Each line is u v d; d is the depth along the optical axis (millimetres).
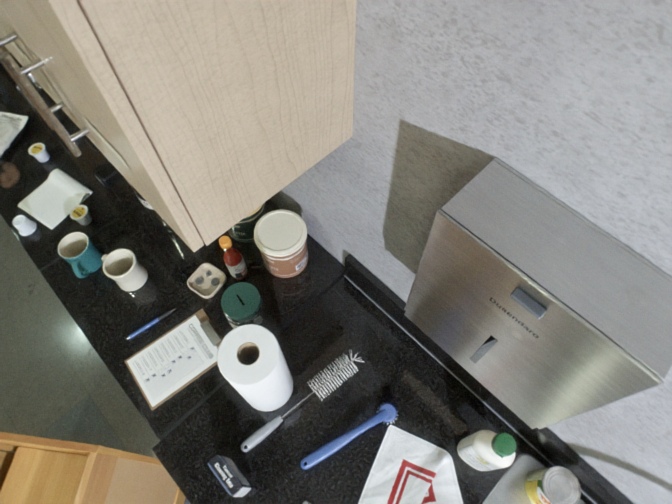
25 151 1462
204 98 495
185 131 506
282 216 1154
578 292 473
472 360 713
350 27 599
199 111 502
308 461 988
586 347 474
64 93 629
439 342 787
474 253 520
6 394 1943
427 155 669
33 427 1875
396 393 1075
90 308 1185
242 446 1001
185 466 995
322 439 1024
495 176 551
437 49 528
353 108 734
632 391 462
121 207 1348
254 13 471
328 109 684
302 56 567
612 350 445
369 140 759
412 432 1031
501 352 624
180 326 1156
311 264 1251
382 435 1028
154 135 478
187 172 550
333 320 1168
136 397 1070
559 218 520
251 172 644
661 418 646
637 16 353
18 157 1449
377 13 561
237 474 919
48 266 1248
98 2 353
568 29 400
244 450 1000
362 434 1029
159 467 1450
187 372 1097
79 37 360
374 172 814
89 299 1198
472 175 623
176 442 1020
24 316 2127
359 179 872
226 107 528
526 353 575
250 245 1281
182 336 1142
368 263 1110
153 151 492
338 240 1162
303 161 727
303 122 659
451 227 521
